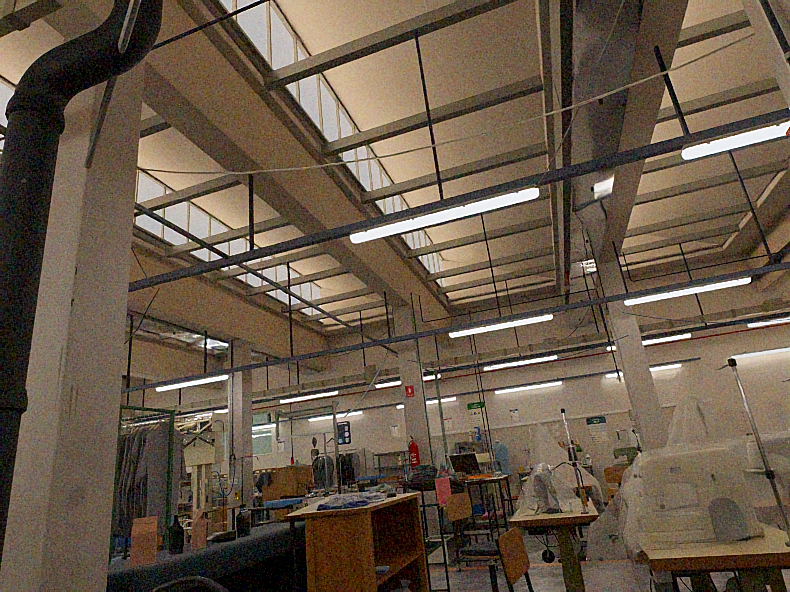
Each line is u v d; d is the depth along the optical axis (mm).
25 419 2335
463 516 4188
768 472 1780
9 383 1781
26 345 1875
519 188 3755
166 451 4299
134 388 9381
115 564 3013
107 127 2907
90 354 2491
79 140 2799
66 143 2831
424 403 8426
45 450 2240
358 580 2766
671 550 1848
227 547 3256
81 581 2213
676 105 3553
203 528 3449
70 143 2819
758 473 1878
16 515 2191
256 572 4417
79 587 2199
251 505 9206
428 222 3949
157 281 4725
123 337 2708
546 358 10384
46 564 2086
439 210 3930
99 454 2426
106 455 2461
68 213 2652
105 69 2135
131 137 3079
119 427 3804
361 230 4118
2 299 1840
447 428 12272
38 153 2082
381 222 4085
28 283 1923
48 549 2106
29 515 2167
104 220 2747
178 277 4674
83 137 2794
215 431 8648
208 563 3036
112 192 2843
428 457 8120
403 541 3756
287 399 12117
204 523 3464
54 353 2393
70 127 2861
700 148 3391
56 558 2130
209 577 3029
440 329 7707
